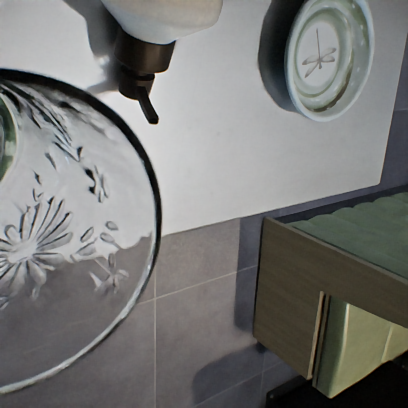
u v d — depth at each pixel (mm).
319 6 316
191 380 1840
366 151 424
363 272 1425
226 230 1690
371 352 1766
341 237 1661
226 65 299
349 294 1487
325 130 379
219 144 316
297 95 314
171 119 287
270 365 2148
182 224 319
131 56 227
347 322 1570
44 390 1432
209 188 323
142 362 1646
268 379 2175
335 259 1510
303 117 358
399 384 2388
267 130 339
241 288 1845
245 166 338
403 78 2058
